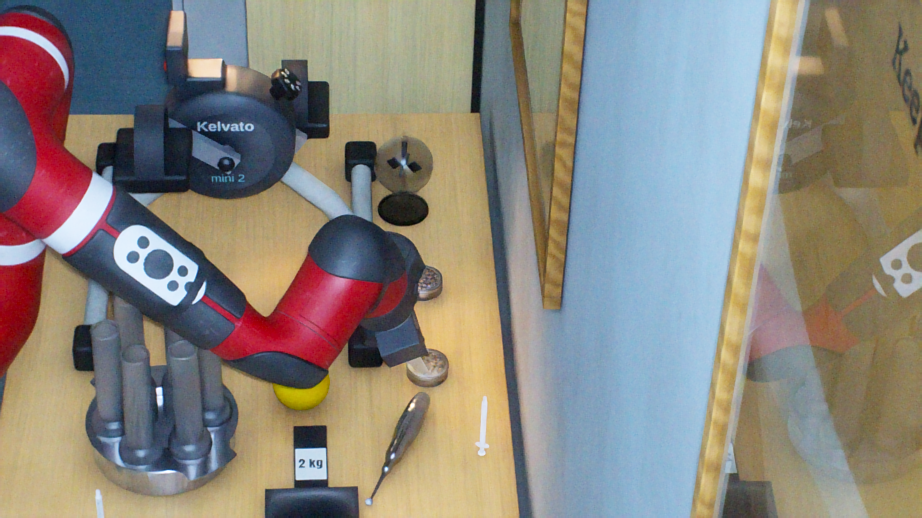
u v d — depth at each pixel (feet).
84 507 8.023
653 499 5.011
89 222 6.903
